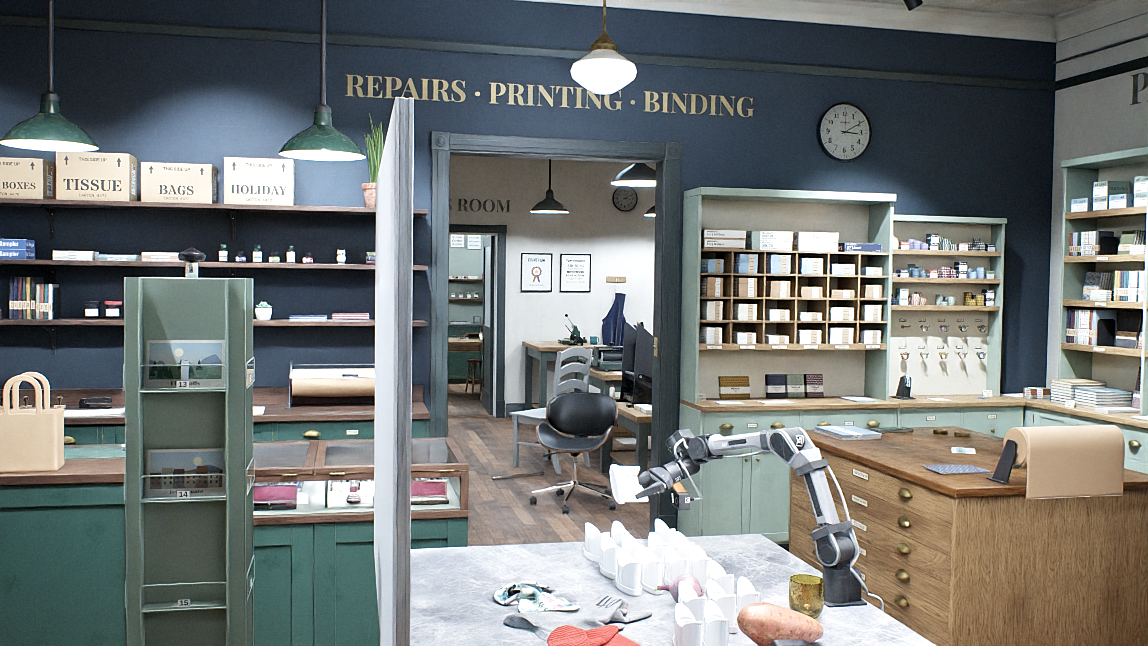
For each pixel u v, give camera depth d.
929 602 3.445
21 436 3.320
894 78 6.102
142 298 1.835
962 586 3.314
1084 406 5.654
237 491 1.887
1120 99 5.824
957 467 3.631
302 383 5.205
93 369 5.187
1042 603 3.386
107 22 5.104
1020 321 6.386
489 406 11.532
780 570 2.602
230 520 1.887
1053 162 6.388
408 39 5.441
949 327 6.234
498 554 2.719
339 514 3.515
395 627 1.420
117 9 5.138
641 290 11.703
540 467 8.399
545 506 6.960
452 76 5.530
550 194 10.341
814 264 5.755
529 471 8.218
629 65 4.694
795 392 5.966
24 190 4.862
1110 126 5.902
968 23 6.167
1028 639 3.380
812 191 5.696
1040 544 3.374
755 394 5.975
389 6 5.439
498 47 5.552
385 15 5.437
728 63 5.854
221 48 5.259
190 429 1.863
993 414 5.938
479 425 10.748
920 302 6.084
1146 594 3.479
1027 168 6.351
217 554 1.883
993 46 6.261
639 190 11.647
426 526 3.588
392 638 1.420
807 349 5.761
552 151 5.654
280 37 5.303
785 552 2.776
